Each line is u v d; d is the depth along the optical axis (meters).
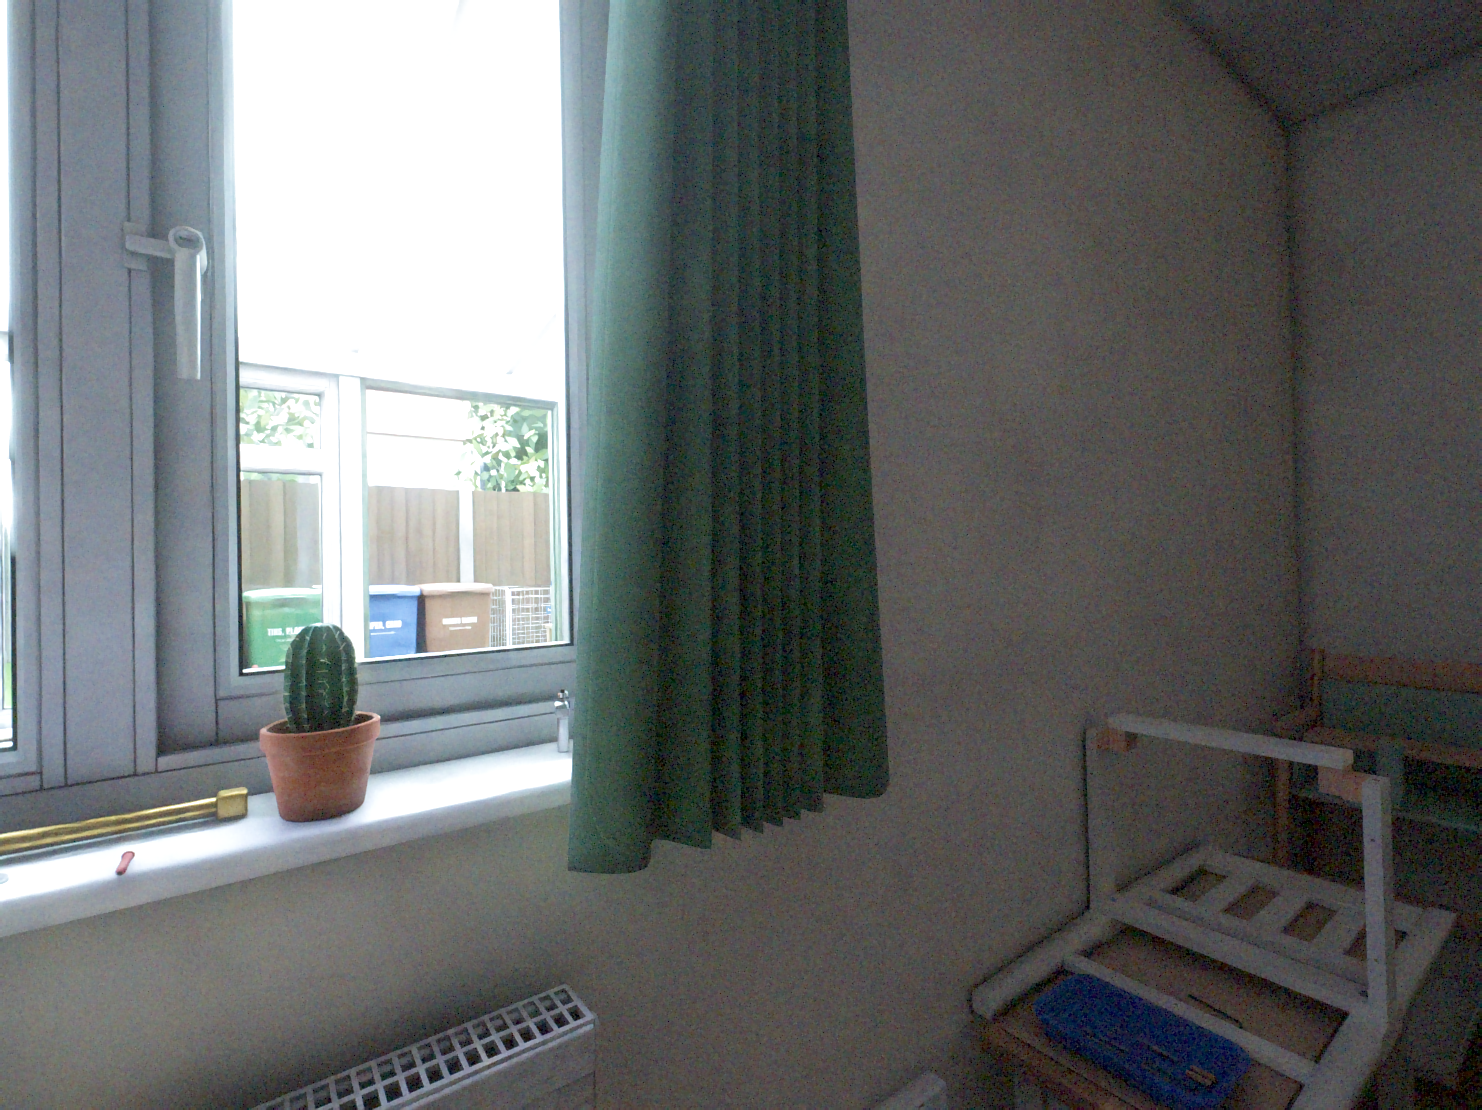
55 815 0.564
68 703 0.570
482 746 0.766
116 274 0.593
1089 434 1.342
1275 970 1.063
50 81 0.571
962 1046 1.071
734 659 0.692
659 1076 0.755
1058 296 1.284
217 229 0.651
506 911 0.661
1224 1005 1.057
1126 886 1.396
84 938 0.486
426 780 0.669
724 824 0.704
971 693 1.102
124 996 0.498
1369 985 0.974
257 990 0.545
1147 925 1.214
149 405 0.604
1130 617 1.429
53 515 0.567
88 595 0.579
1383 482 1.921
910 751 1.012
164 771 0.607
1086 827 1.307
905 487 1.017
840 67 0.769
